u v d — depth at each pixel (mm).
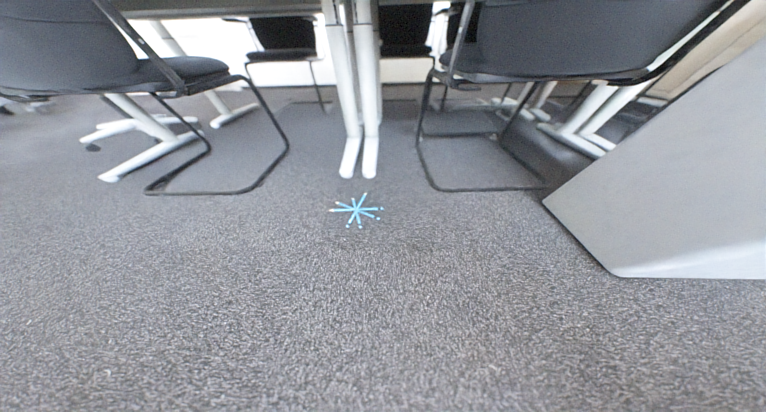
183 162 939
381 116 1439
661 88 1603
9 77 391
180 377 323
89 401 304
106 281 462
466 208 629
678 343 341
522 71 385
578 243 511
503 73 399
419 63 2173
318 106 1723
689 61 1454
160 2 671
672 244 337
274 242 541
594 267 457
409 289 428
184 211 654
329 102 1777
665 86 1579
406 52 1121
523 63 373
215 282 453
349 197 690
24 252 537
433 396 298
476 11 1202
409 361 332
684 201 323
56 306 420
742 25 1237
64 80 396
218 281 455
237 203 680
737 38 1254
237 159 948
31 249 544
